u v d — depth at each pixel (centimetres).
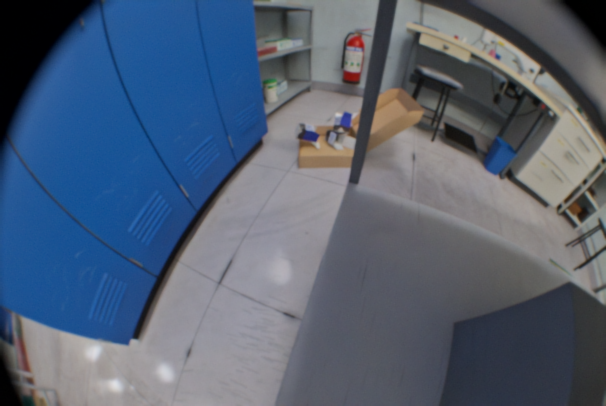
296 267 67.0
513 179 104.0
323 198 81.5
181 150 47.1
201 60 33.2
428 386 31.7
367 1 59.5
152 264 49.6
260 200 79.6
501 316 23.9
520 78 40.8
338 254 44.8
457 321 38.4
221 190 81.9
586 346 7.2
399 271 43.6
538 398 9.6
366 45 96.8
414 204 53.4
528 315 17.9
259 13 60.9
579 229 93.0
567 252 81.8
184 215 59.7
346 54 100.1
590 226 75.2
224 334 54.8
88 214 22.3
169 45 19.9
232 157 74.3
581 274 73.1
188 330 53.6
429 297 41.0
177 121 39.8
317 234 73.3
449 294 41.4
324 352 35.1
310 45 100.7
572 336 8.7
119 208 32.1
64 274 16.4
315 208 78.8
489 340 24.7
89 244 24.2
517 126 89.2
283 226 74.2
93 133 15.9
